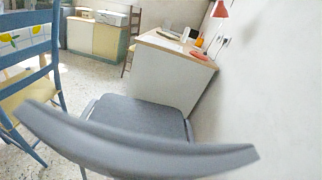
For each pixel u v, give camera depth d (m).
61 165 0.623
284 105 0.297
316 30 0.208
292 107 0.268
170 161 0.121
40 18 0.302
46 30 0.562
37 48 0.355
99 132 0.121
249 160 0.153
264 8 0.452
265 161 0.299
